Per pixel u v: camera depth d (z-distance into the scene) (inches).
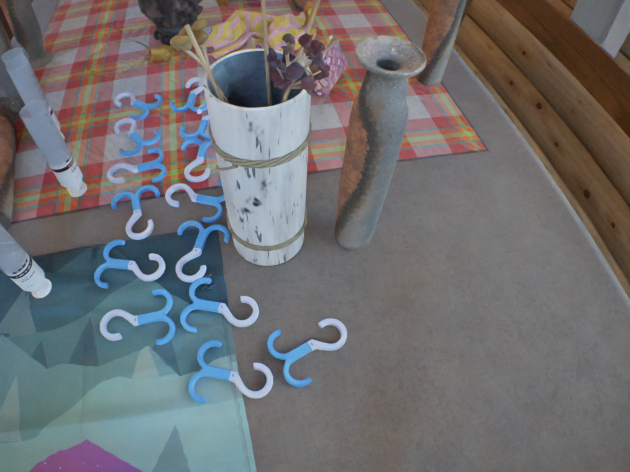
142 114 28.93
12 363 18.76
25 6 28.79
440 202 25.68
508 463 17.16
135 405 18.04
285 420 18.17
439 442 17.74
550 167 61.30
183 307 21.06
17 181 25.54
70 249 22.72
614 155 47.66
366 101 15.43
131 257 22.59
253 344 20.15
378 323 21.00
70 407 17.81
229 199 18.87
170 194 24.91
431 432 18.00
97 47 34.95
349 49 35.22
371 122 15.84
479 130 29.84
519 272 22.98
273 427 17.97
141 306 20.96
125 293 21.10
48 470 16.13
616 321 21.16
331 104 30.62
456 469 17.06
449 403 18.76
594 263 23.23
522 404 18.72
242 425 17.93
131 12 38.84
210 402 18.42
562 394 18.97
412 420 18.30
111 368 19.05
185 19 10.22
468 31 74.07
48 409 17.66
